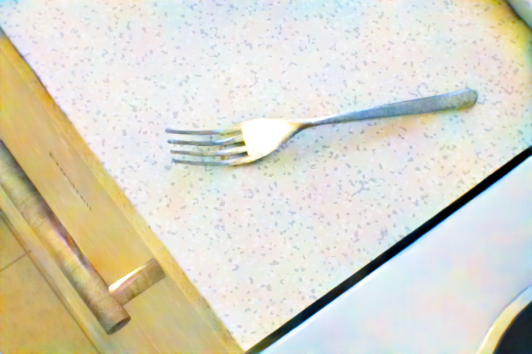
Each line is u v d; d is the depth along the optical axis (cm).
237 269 73.8
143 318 114.4
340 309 73.0
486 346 72.4
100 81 77.5
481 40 81.0
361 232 75.3
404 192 76.5
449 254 74.8
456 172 77.3
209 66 78.6
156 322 109.9
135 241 97.3
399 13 81.2
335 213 75.6
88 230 112.4
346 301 73.2
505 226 75.8
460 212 76.0
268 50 79.3
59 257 94.2
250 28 79.8
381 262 77.5
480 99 79.4
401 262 74.4
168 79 78.0
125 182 75.2
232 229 74.7
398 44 80.3
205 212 74.9
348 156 77.1
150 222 74.4
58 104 76.8
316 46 79.7
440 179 77.1
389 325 72.9
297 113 77.9
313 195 75.9
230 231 74.6
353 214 75.7
